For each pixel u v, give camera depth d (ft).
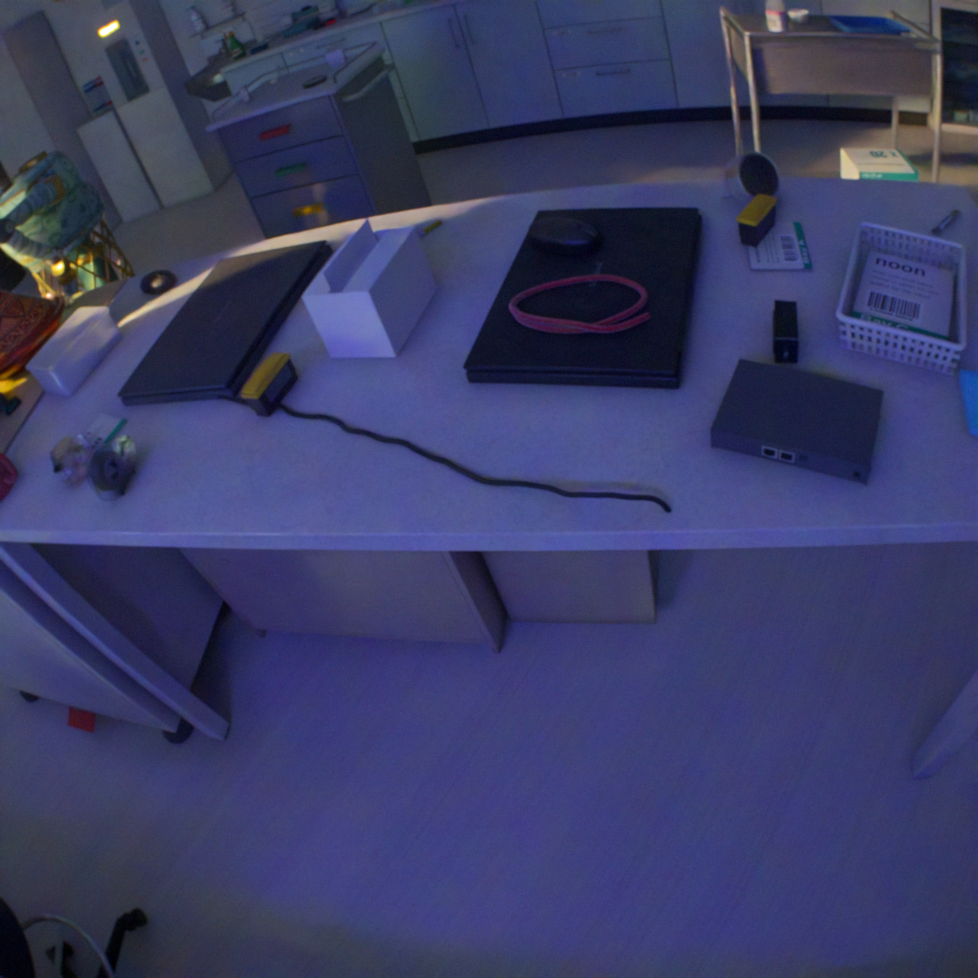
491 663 5.406
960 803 3.738
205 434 3.120
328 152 7.372
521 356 2.756
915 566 4.966
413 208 8.822
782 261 2.924
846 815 3.979
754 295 2.838
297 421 2.995
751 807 4.217
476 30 9.922
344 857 4.621
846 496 2.117
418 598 4.962
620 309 2.809
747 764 4.417
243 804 5.039
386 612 5.211
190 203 14.199
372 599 5.092
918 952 3.199
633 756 4.672
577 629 5.420
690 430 2.447
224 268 4.028
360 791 4.943
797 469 2.232
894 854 3.693
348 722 5.341
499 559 4.926
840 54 5.365
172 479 2.976
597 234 3.097
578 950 3.876
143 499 2.945
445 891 4.327
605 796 4.535
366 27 10.034
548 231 3.147
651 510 2.274
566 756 4.791
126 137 13.049
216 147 13.960
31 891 4.719
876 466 2.156
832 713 4.464
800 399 2.293
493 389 2.817
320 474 2.746
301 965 4.106
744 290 2.873
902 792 3.943
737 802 4.267
